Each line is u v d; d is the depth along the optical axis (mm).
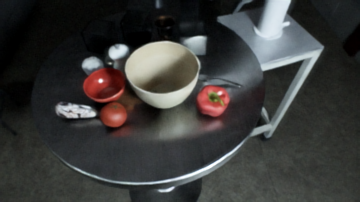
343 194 1471
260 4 2759
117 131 621
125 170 557
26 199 1487
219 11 2688
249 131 614
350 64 2147
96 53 806
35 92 706
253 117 639
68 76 743
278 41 1059
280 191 1489
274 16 994
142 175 549
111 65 761
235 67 753
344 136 1712
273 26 1030
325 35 2399
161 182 540
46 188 1526
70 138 611
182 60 667
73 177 1567
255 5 2749
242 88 701
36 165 1622
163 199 1440
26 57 2285
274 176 1547
